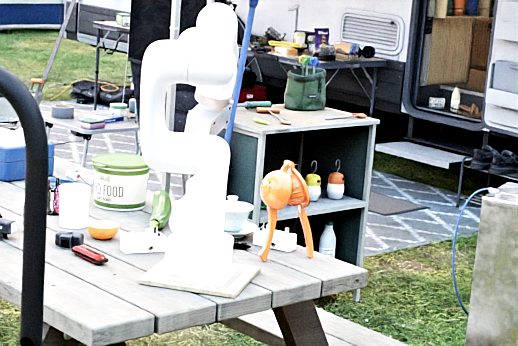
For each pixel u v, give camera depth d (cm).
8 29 1283.5
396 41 693.6
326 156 472.8
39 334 150.3
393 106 701.3
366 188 456.3
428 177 712.0
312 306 270.3
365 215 458.8
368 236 568.3
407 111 692.9
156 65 221.2
